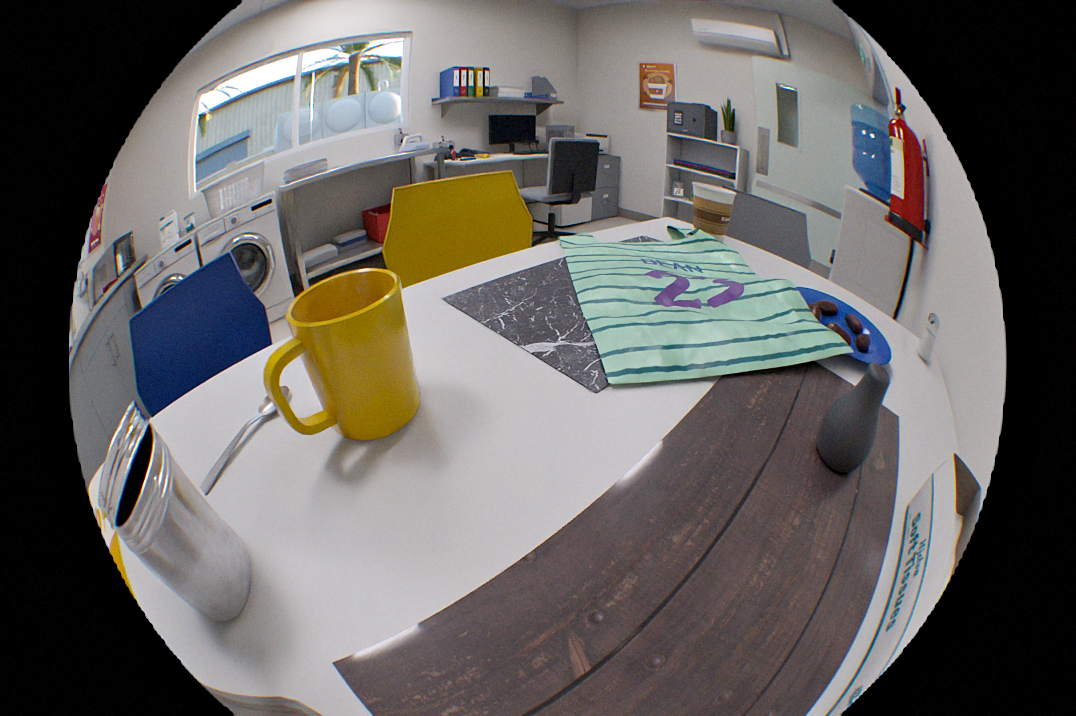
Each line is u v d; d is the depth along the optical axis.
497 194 0.931
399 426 0.236
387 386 0.216
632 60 2.613
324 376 0.193
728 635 0.114
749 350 0.295
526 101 2.772
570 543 0.172
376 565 0.156
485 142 2.990
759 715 0.060
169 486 0.081
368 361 0.198
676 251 0.538
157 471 0.075
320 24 1.204
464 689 0.101
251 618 0.101
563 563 0.162
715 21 1.551
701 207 0.584
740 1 1.189
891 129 0.331
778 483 0.190
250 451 0.209
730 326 0.321
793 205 2.113
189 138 1.002
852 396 0.175
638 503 0.191
